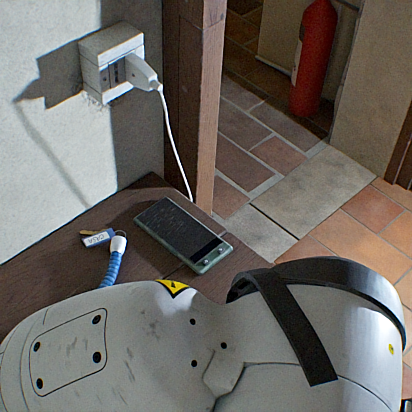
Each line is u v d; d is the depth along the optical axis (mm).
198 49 957
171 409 382
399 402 406
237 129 2338
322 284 425
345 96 2136
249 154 2269
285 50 2465
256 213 2102
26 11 805
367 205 2145
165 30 988
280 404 368
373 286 428
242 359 398
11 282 1031
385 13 1857
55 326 420
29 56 849
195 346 389
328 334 395
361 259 2010
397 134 2068
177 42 983
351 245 2041
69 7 848
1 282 1030
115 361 378
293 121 2379
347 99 2137
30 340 433
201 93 1015
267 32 2480
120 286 422
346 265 436
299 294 420
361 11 1911
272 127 2354
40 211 1048
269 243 2029
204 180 1181
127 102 1041
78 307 420
